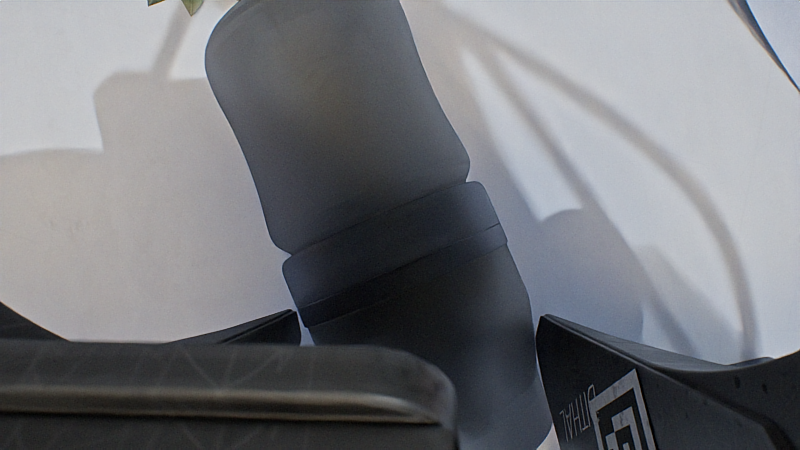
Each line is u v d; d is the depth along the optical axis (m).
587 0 0.195
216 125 0.184
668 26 0.196
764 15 0.194
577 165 0.191
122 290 0.179
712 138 0.195
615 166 0.192
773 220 0.194
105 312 0.179
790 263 0.193
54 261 0.179
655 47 0.195
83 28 0.184
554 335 0.129
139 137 0.183
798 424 0.052
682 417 0.071
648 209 0.192
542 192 0.190
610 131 0.192
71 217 0.180
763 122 0.196
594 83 0.193
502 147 0.190
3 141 0.180
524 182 0.190
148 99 0.184
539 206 0.189
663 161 0.193
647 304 0.189
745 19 0.198
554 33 0.194
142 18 0.185
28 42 0.183
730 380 0.063
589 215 0.190
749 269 0.192
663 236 0.191
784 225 0.194
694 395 0.068
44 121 0.181
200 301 0.181
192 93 0.185
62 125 0.181
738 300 0.191
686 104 0.195
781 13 0.197
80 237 0.180
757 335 0.191
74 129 0.182
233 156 0.184
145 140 0.183
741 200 0.194
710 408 0.065
